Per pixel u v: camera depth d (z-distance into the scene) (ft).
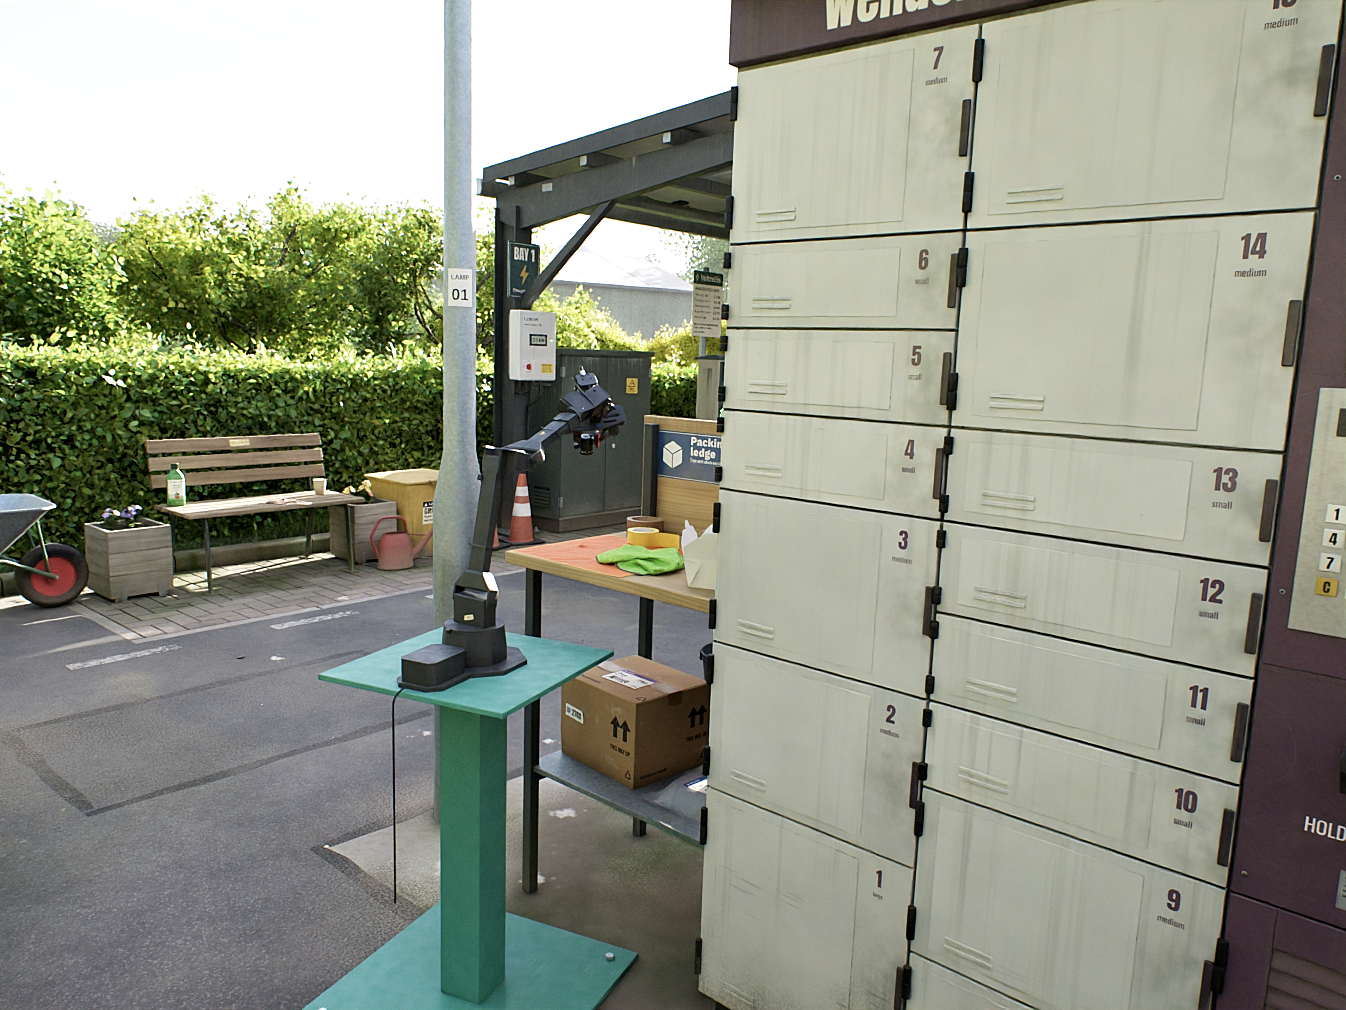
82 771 10.281
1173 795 4.359
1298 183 3.838
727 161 18.973
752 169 5.524
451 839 6.681
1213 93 3.998
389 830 9.254
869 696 5.342
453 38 8.378
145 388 19.729
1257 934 4.194
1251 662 4.104
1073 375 4.471
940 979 5.223
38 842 8.817
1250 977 4.228
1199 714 4.257
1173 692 4.319
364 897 8.117
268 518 22.110
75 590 16.573
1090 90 4.308
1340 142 3.744
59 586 16.457
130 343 80.883
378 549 19.952
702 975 6.384
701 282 27.933
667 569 7.119
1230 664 4.158
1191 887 4.345
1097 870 4.612
